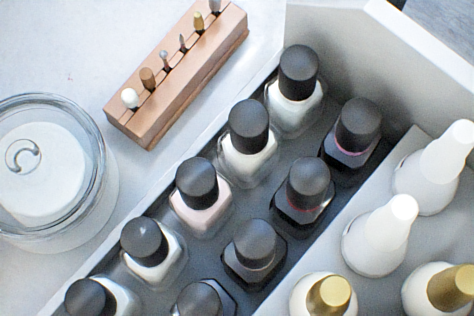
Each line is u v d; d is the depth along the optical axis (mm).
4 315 416
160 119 423
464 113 337
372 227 317
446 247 366
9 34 461
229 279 409
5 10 465
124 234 345
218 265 411
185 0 464
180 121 444
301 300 331
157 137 435
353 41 360
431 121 368
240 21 434
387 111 396
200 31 430
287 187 365
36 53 457
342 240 362
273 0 463
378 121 357
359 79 389
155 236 345
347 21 348
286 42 419
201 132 442
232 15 435
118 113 420
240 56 454
